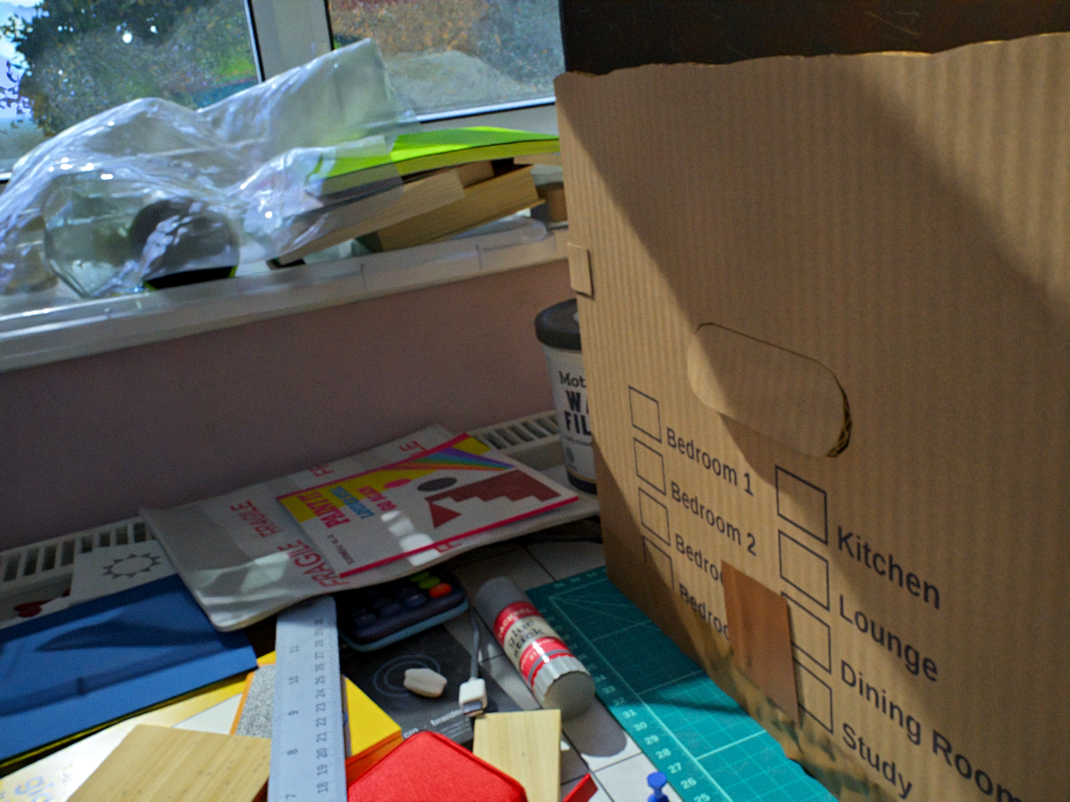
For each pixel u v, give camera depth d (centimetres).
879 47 51.6
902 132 26.0
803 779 38.2
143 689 44.4
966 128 24.0
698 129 35.2
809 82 29.0
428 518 57.1
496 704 44.3
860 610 32.7
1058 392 23.2
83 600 55.4
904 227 26.7
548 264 78.4
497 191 69.4
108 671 46.6
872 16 50.9
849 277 29.3
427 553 53.2
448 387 77.8
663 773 39.4
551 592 53.7
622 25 45.9
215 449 72.0
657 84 37.1
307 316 72.1
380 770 37.0
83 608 53.9
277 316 68.4
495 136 69.3
